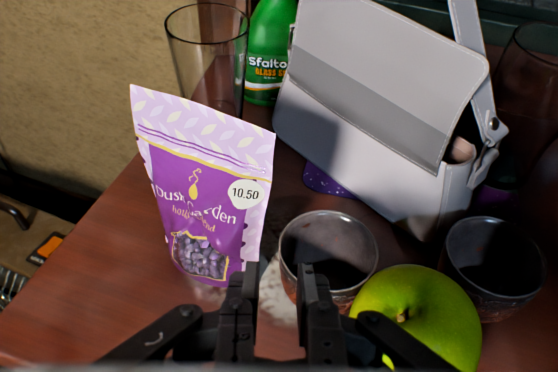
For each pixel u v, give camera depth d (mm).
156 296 394
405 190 427
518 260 381
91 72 785
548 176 518
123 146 892
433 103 363
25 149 1013
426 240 435
